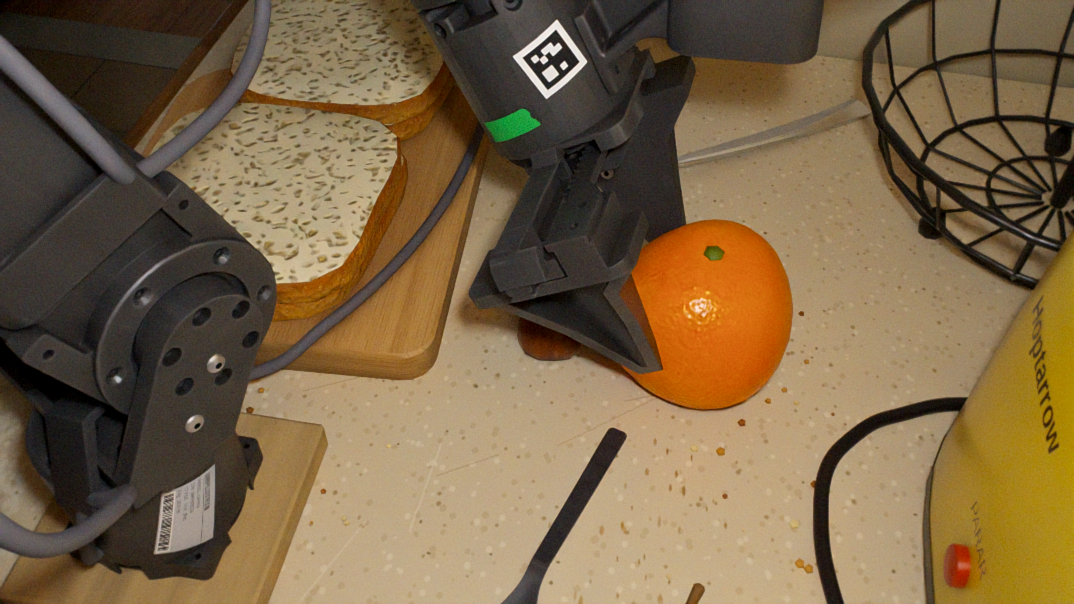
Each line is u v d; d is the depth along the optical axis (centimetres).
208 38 59.3
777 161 52.2
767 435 40.4
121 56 213.4
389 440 40.0
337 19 53.4
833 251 47.7
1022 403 29.1
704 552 36.8
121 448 28.2
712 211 49.5
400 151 46.7
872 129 54.2
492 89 32.7
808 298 45.6
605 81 32.9
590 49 32.3
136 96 203.8
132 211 24.3
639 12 32.2
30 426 31.5
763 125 54.3
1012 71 57.3
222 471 33.1
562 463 39.4
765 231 48.6
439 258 44.5
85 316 25.9
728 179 51.2
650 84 40.1
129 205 24.1
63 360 25.5
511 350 43.3
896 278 46.5
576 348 42.4
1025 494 27.7
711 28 29.8
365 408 41.1
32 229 23.0
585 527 37.5
